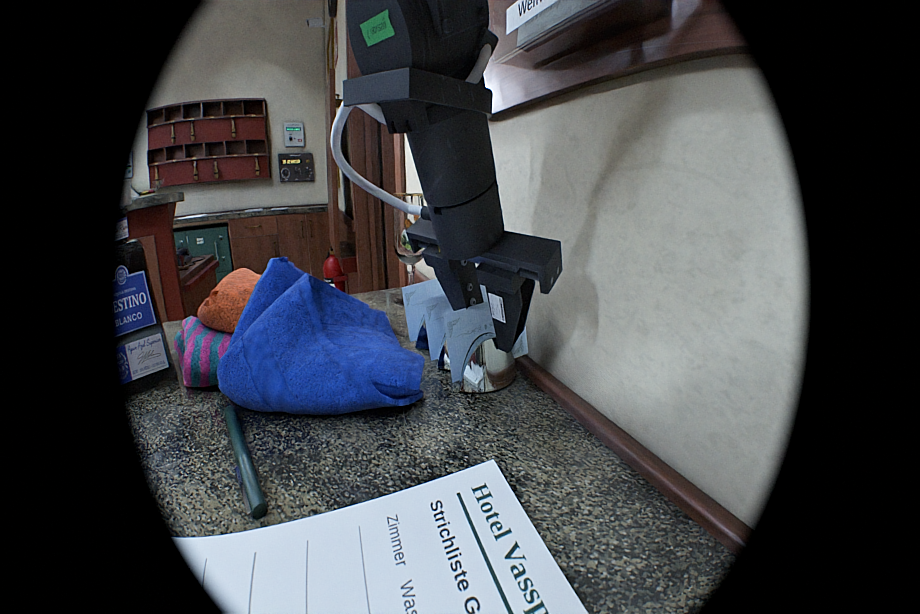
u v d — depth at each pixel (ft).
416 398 0.911
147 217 3.918
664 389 0.655
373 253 5.394
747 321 0.490
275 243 9.639
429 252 0.918
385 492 0.643
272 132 10.000
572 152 0.840
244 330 0.949
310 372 0.846
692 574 0.452
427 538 0.539
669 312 0.633
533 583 0.466
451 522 0.569
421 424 0.838
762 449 0.465
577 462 0.714
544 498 0.629
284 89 9.882
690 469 0.604
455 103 0.579
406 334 1.346
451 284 0.957
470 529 0.556
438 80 0.542
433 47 0.526
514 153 1.081
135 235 3.863
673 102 0.572
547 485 0.659
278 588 0.438
